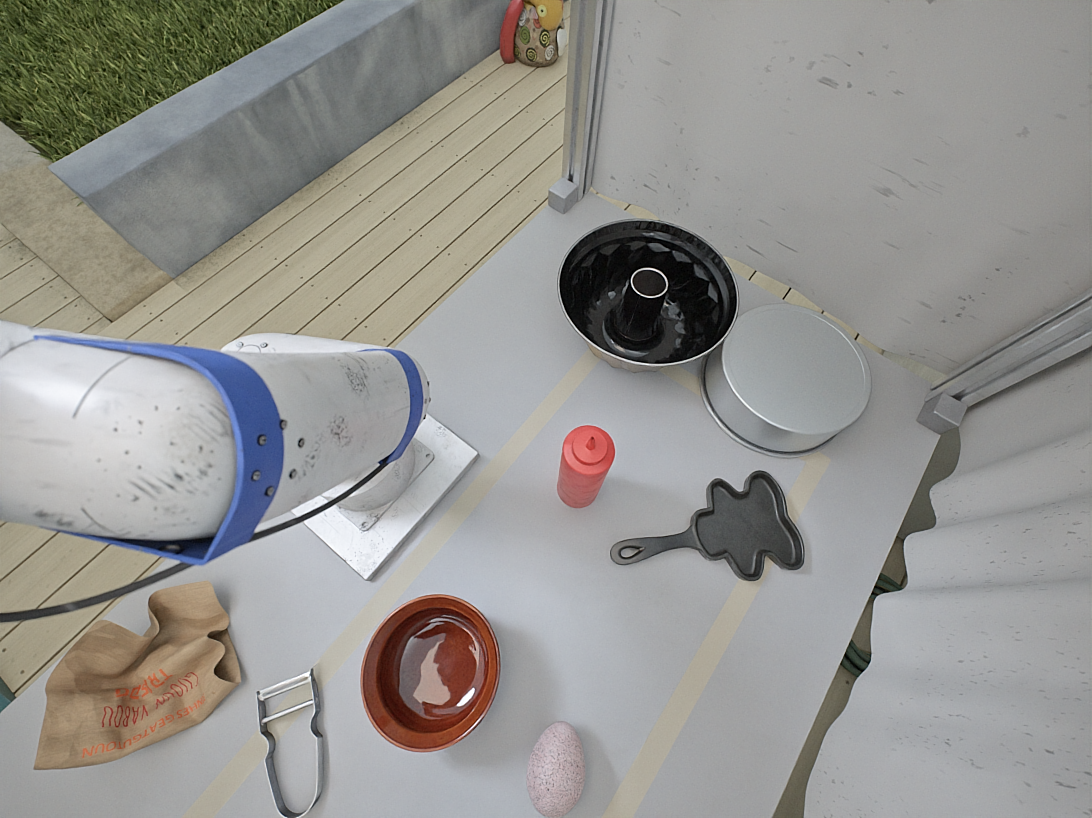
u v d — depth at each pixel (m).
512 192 1.825
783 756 0.513
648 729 0.519
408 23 1.776
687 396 0.691
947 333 0.667
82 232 1.632
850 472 0.649
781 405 0.606
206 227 1.605
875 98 0.519
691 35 0.589
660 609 0.570
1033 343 0.547
